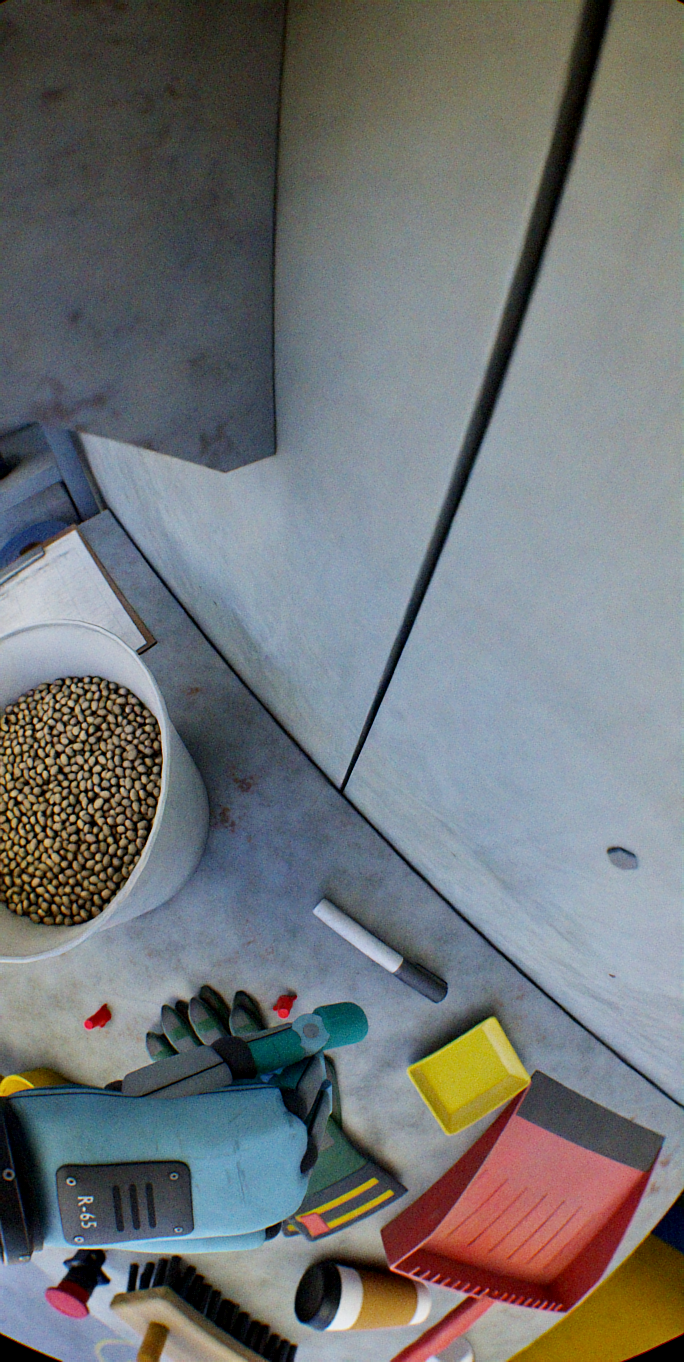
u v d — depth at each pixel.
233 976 0.243
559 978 0.201
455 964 0.260
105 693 0.250
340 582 0.137
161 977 0.233
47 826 0.202
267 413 0.103
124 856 0.199
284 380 0.093
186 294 0.060
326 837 0.313
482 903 0.227
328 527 0.122
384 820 0.286
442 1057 0.212
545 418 0.053
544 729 0.098
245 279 0.065
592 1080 0.190
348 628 0.153
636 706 0.070
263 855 0.299
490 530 0.077
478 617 0.095
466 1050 0.214
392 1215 0.123
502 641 0.093
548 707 0.092
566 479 0.057
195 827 0.252
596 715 0.080
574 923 0.142
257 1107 0.075
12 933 0.141
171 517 0.262
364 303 0.060
